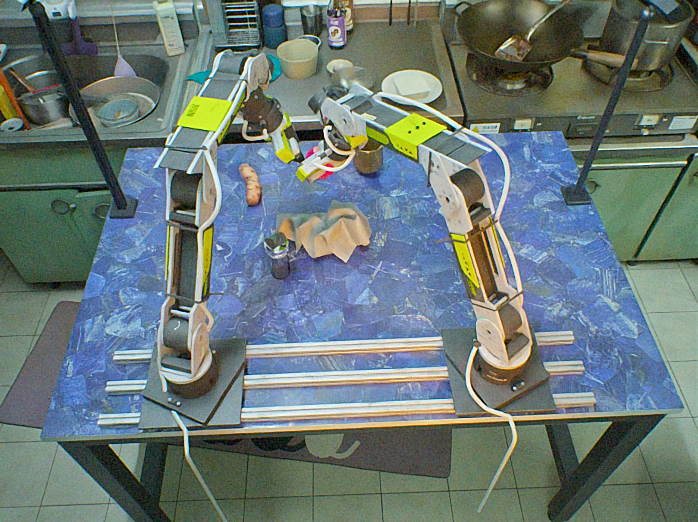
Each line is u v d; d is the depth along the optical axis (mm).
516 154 1574
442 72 1771
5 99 1835
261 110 1121
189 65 1865
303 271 1331
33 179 1786
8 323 2185
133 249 1383
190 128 947
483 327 1032
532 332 1184
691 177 1876
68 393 1147
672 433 1865
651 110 1684
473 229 993
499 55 1789
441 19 1974
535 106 1701
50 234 1975
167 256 995
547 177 1514
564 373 1146
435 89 1701
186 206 999
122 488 1338
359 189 1499
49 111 1875
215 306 1273
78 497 1774
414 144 913
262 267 1340
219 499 1764
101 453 1223
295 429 1106
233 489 1780
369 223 1422
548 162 1551
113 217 1443
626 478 1778
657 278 2261
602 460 1332
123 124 1818
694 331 2105
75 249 2037
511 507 1731
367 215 1439
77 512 1746
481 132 1733
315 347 1179
